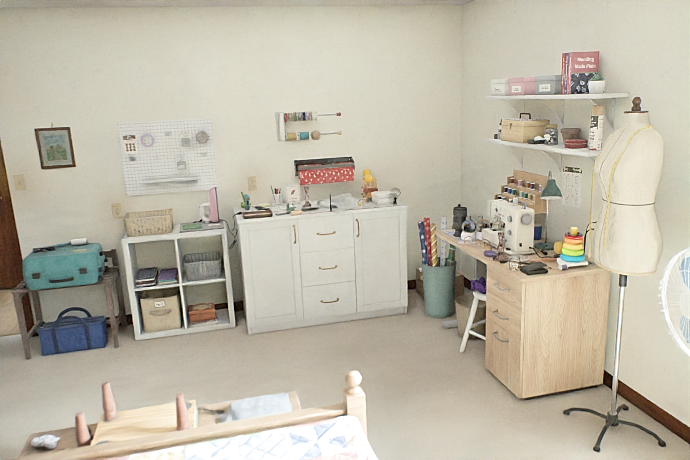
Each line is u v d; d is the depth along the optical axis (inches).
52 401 137.09
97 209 173.35
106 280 161.67
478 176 187.21
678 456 107.14
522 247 135.67
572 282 123.81
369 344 160.80
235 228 184.88
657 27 108.84
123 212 175.37
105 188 172.59
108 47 164.41
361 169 190.83
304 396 134.39
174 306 172.15
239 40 172.62
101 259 164.02
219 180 180.29
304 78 179.76
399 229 174.50
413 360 150.07
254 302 168.51
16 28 157.84
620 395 128.72
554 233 148.44
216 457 73.51
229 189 181.67
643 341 120.64
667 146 109.28
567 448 110.91
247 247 164.05
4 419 130.03
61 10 159.52
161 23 166.40
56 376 149.75
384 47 183.75
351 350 157.52
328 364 149.89
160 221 165.74
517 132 145.30
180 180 172.84
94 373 150.51
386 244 174.71
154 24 166.01
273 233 165.33
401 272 177.67
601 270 124.49
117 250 177.41
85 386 143.73
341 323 176.47
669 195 109.97
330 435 77.01
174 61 169.49
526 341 124.27
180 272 169.29
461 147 197.57
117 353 162.03
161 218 170.67
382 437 117.04
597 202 130.70
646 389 121.16
